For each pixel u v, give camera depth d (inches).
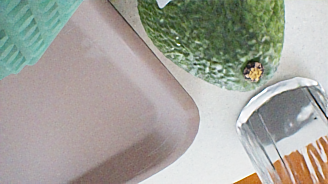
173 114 12.62
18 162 12.81
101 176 13.97
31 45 2.42
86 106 11.98
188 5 7.44
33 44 2.42
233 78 7.30
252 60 7.16
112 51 10.66
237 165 16.52
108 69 11.29
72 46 10.46
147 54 10.41
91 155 13.50
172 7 7.64
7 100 11.04
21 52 2.39
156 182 15.79
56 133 12.39
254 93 13.81
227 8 7.24
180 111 12.25
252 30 7.14
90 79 11.35
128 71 11.39
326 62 13.77
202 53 7.43
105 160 13.83
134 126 13.10
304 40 12.76
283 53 12.90
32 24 2.08
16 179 13.34
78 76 11.17
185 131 12.89
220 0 7.30
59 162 13.32
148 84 11.56
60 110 11.81
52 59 10.56
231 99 13.70
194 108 12.24
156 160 13.63
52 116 11.89
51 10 2.20
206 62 7.45
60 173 13.71
